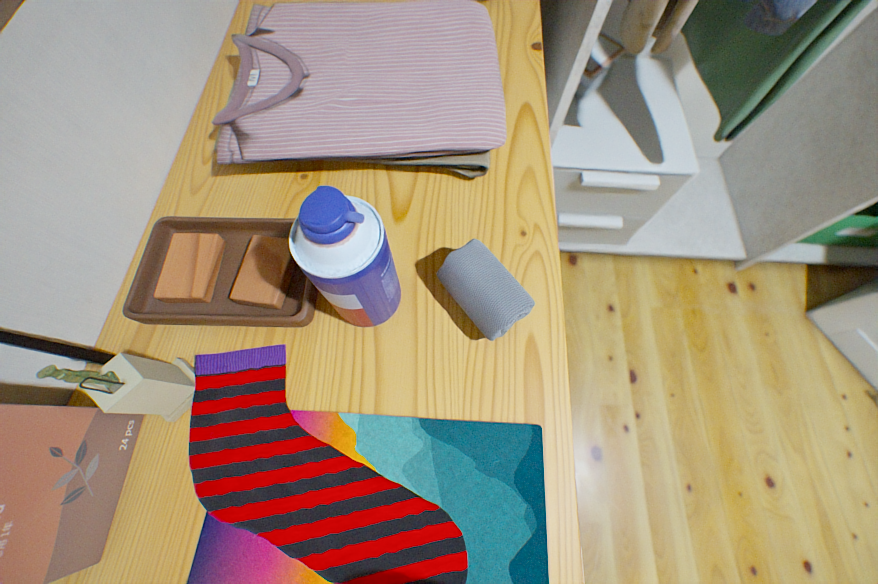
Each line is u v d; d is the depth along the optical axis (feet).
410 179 1.310
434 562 0.867
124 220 1.146
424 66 1.342
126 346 1.062
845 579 3.086
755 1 2.155
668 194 3.113
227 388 1.016
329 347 1.075
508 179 1.319
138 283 1.057
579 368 3.693
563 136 2.962
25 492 0.715
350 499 0.913
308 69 1.335
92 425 0.845
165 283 1.055
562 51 2.171
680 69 3.482
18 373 0.891
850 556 3.148
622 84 3.206
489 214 1.261
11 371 0.877
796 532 3.201
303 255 0.749
